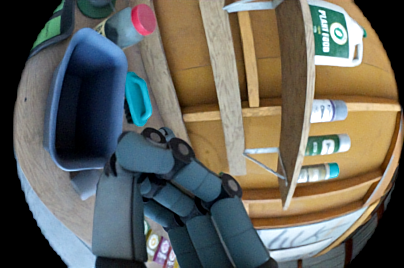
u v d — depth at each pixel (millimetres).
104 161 202
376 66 354
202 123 733
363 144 597
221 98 532
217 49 442
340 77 473
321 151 407
